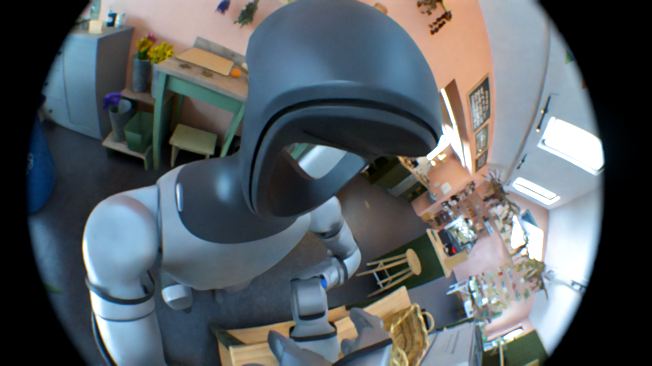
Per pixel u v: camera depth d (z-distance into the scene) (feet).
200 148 3.642
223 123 4.652
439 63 4.022
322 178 0.480
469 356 2.348
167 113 3.333
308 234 5.628
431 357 3.673
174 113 3.783
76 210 1.204
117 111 1.855
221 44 2.840
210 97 2.538
